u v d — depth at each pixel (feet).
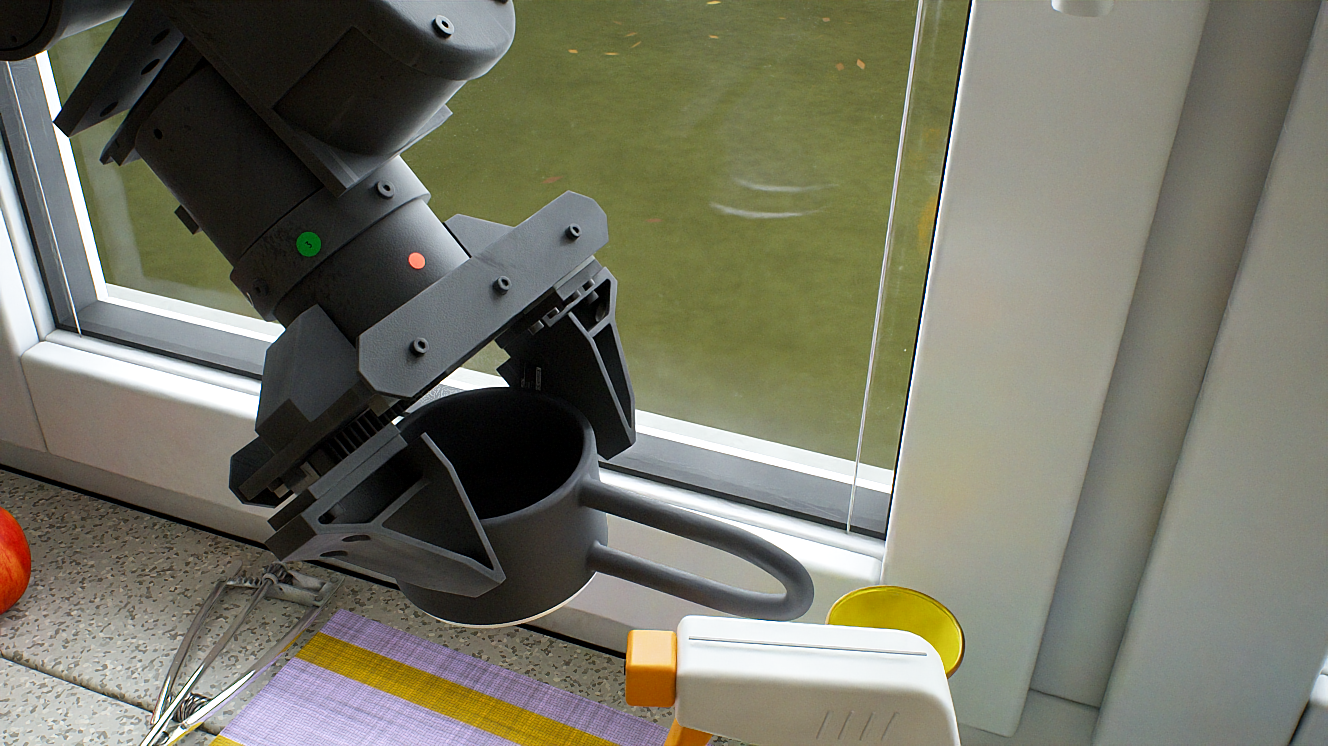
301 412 1.068
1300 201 1.247
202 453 2.109
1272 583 1.476
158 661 2.047
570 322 1.277
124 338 2.192
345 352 1.122
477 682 2.018
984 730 1.769
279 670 2.036
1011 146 1.328
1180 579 1.521
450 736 1.921
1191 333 1.433
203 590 2.194
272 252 1.119
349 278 1.128
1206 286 1.399
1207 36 1.268
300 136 1.059
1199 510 1.463
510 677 2.029
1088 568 1.648
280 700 1.975
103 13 1.148
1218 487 1.439
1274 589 1.479
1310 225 1.255
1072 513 1.538
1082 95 1.274
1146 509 1.571
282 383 1.092
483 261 1.132
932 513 1.609
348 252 1.127
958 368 1.487
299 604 2.170
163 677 2.017
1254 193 1.329
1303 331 1.312
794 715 1.088
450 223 1.268
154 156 1.142
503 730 1.933
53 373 2.151
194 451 2.114
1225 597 1.510
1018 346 1.443
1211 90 1.293
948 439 1.543
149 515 2.370
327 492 1.052
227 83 1.111
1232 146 1.313
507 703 1.981
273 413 1.090
